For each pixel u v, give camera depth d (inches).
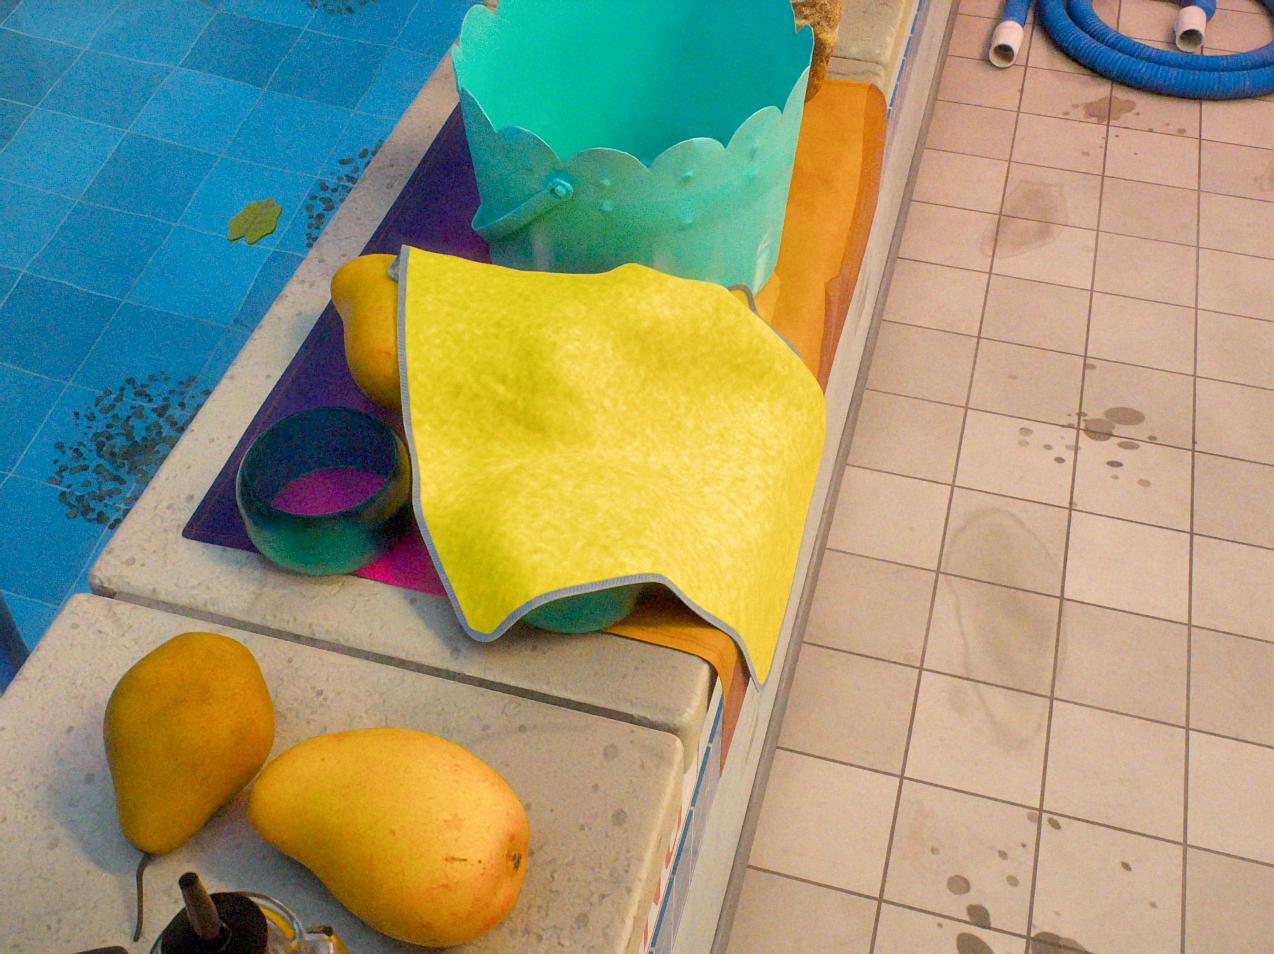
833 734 64.09
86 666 25.13
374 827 20.41
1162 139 95.40
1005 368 80.31
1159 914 58.24
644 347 27.51
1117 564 70.68
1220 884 59.13
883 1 40.55
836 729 64.27
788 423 29.43
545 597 24.05
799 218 33.65
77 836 22.89
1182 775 62.61
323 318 31.39
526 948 21.60
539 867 22.50
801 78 28.43
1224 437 76.59
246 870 22.48
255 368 30.35
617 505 25.27
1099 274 85.88
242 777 22.39
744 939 57.58
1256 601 69.10
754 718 50.98
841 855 60.07
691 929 43.03
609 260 29.02
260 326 31.31
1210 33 104.50
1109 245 87.76
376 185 34.75
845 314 36.54
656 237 28.56
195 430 29.10
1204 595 69.35
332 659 25.23
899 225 81.41
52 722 24.35
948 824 61.03
